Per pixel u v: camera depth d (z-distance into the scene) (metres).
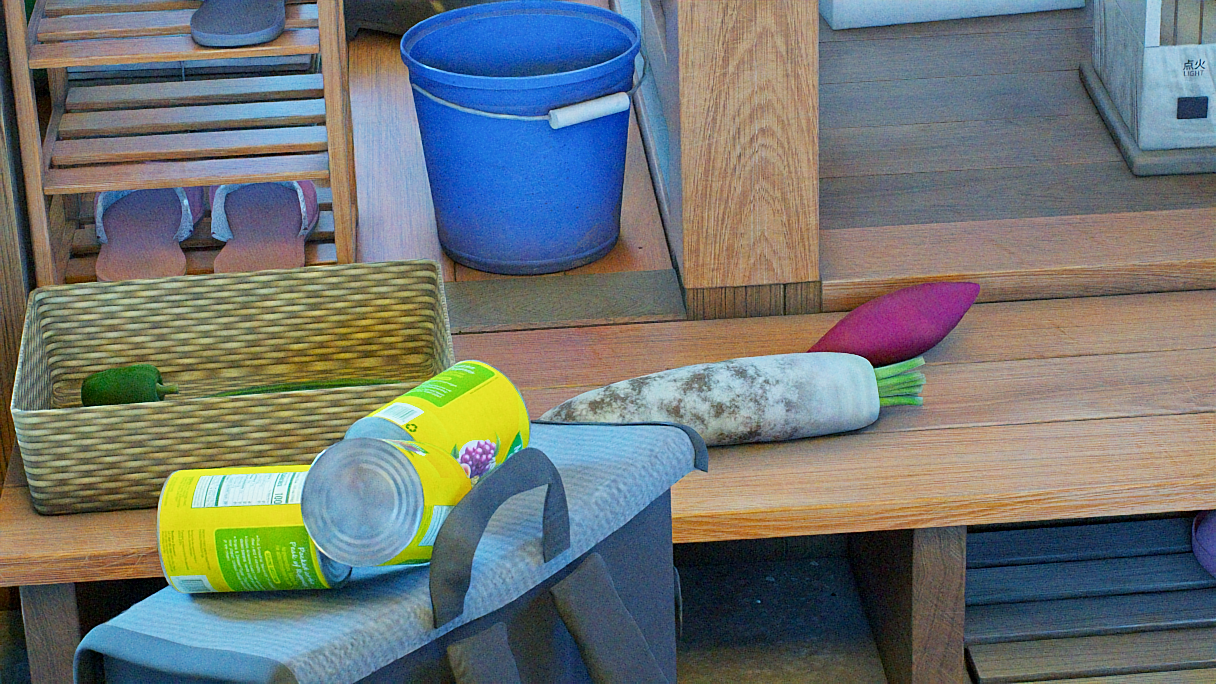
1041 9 3.438
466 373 1.942
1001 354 2.671
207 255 2.846
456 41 2.943
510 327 2.758
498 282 2.853
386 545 1.742
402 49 2.836
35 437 2.404
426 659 1.798
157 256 2.811
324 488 1.753
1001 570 2.774
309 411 2.421
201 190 2.916
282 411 2.418
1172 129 2.965
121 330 2.645
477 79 2.759
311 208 2.878
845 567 2.857
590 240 2.872
